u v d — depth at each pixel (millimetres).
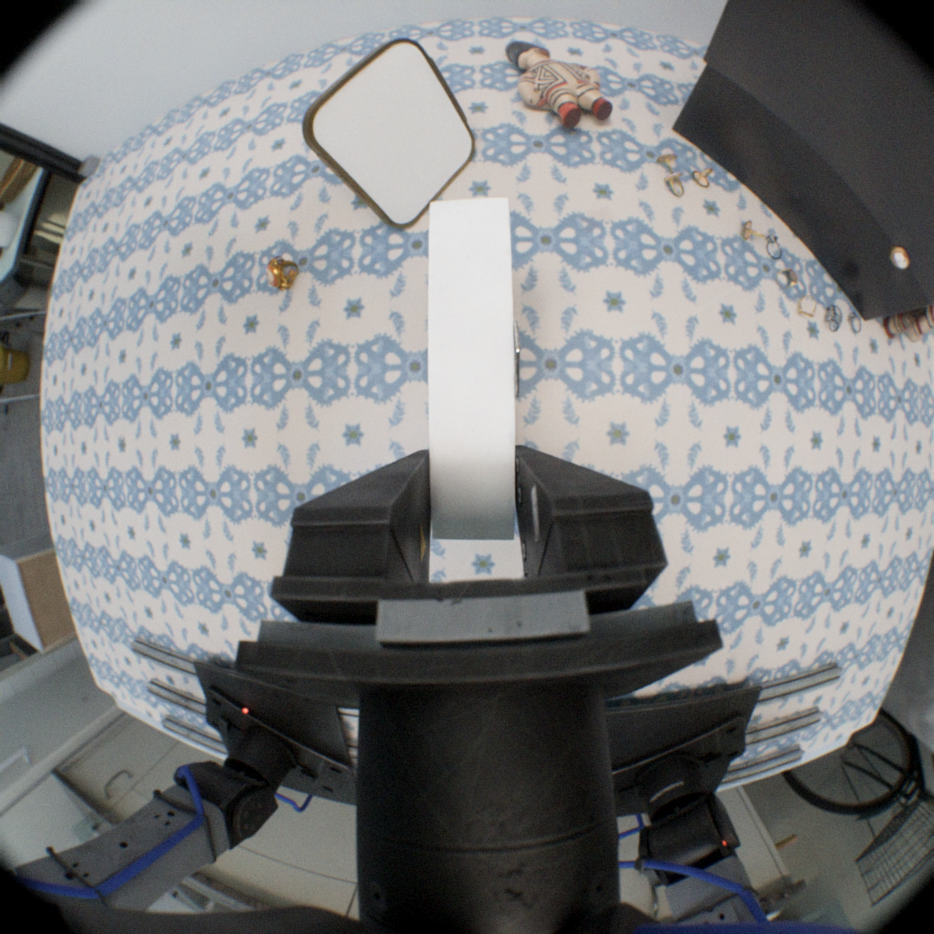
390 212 262
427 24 252
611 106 229
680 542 302
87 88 148
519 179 277
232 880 443
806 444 280
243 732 320
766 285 266
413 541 115
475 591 73
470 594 72
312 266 301
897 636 285
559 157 270
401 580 95
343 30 245
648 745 300
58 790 447
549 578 74
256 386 318
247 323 312
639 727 298
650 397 291
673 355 285
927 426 254
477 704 63
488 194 281
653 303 281
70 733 635
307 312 306
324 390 313
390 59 159
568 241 281
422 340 301
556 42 246
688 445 292
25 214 369
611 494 88
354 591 73
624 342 287
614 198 271
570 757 60
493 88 263
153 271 315
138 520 352
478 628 68
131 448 342
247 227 301
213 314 314
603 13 216
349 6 206
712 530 298
